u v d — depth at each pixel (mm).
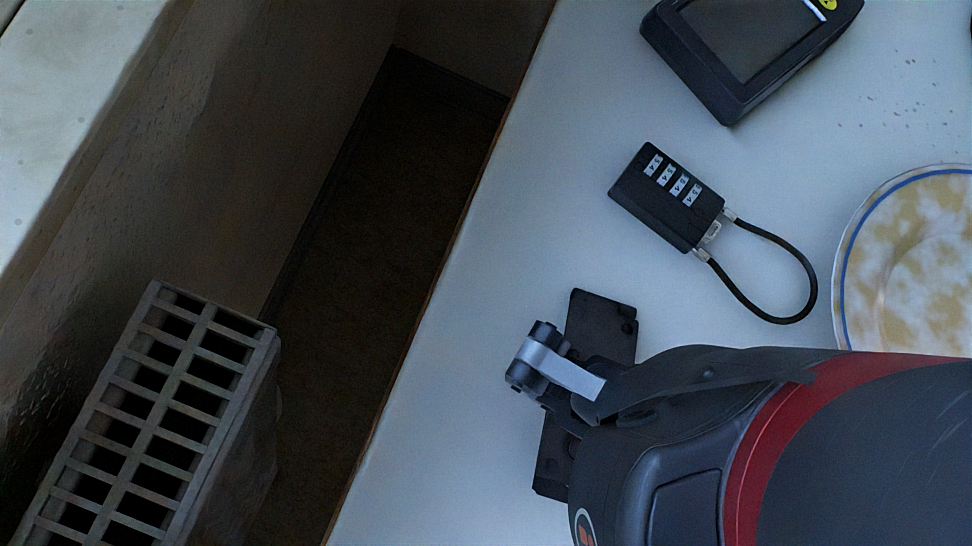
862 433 194
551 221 513
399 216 1290
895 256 540
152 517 449
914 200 544
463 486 464
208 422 459
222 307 478
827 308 532
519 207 512
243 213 794
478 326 489
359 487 454
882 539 176
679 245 517
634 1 565
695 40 533
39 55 296
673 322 511
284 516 1152
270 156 803
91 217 446
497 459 471
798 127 562
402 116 1333
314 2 715
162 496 445
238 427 466
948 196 550
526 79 536
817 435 207
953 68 599
